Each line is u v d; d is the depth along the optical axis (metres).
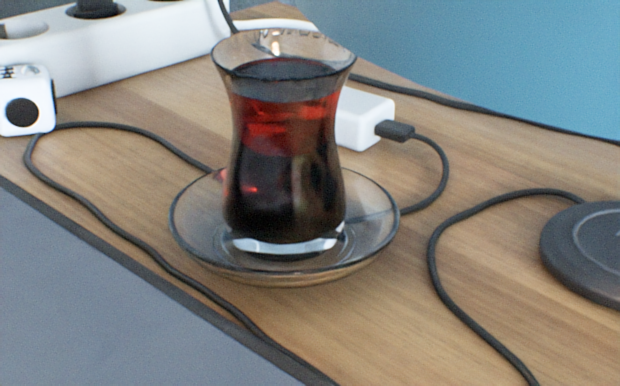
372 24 0.116
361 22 0.118
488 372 0.357
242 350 0.326
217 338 0.332
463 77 0.107
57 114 0.541
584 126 0.100
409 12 0.111
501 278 0.414
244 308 0.392
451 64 0.108
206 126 0.551
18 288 0.357
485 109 0.569
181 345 0.328
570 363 0.363
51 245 0.384
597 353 0.368
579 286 0.398
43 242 0.386
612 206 0.451
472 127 0.555
